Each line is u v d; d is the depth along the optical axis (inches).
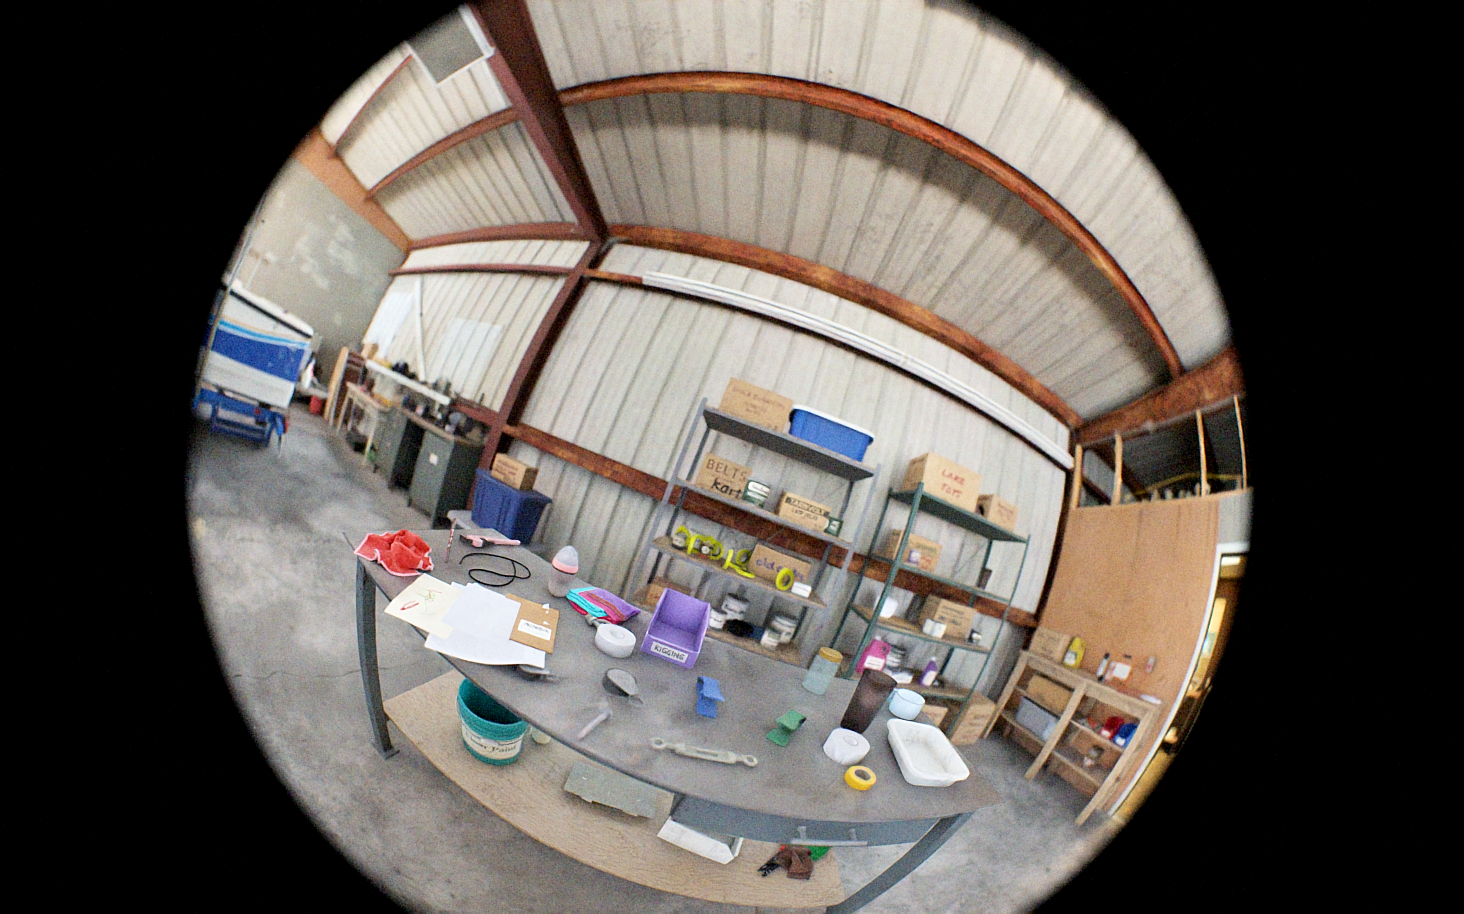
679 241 112.94
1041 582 93.71
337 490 64.68
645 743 17.10
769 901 14.53
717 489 89.51
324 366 108.23
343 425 121.21
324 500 53.83
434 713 25.32
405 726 19.64
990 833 22.44
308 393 46.29
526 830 16.79
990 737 69.29
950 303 93.89
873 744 22.76
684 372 112.83
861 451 80.59
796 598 75.03
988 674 91.84
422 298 132.25
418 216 110.61
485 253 130.30
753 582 76.14
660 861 19.36
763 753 19.46
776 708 27.06
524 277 124.35
